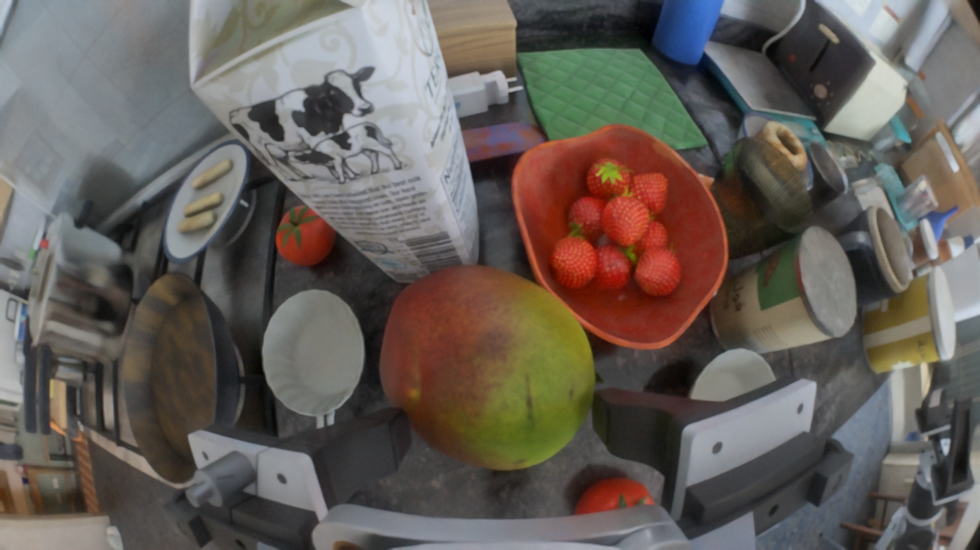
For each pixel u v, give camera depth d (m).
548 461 0.202
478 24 0.249
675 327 0.167
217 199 0.304
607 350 0.224
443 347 0.113
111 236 0.403
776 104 0.267
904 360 0.109
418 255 0.186
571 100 0.302
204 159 0.343
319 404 0.202
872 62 0.112
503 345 0.105
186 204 0.329
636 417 0.090
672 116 0.288
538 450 0.098
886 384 0.708
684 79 0.318
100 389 0.269
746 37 0.310
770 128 0.212
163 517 0.859
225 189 0.324
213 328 0.223
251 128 0.079
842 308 0.107
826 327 0.106
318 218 0.244
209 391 0.239
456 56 0.291
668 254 0.186
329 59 0.062
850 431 0.713
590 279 0.199
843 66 0.169
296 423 0.224
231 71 0.058
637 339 0.171
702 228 0.199
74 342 0.174
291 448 0.055
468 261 0.213
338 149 0.094
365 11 0.053
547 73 0.321
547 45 0.352
